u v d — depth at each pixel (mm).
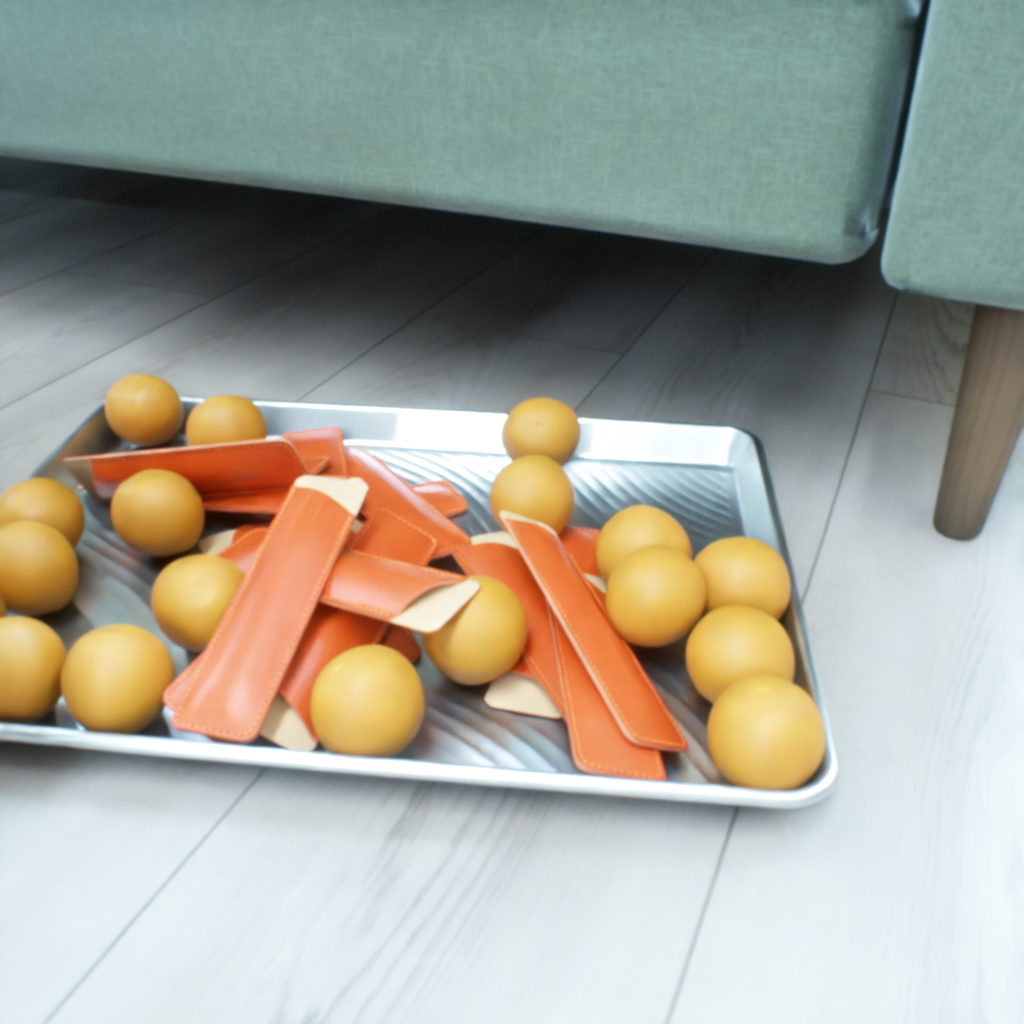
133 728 435
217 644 454
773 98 499
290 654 448
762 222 533
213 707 428
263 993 349
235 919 374
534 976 356
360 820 416
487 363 813
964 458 569
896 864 398
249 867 395
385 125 591
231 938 367
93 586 549
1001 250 463
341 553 504
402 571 475
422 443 686
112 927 370
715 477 659
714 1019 342
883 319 910
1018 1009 345
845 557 583
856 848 405
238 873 392
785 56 488
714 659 443
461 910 379
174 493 546
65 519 546
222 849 402
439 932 371
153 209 1195
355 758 411
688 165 533
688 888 389
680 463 671
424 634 469
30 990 347
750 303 939
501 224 1148
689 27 499
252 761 414
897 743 456
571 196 569
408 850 403
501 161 574
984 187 452
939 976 356
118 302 927
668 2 496
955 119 443
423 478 653
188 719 427
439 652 459
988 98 433
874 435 714
